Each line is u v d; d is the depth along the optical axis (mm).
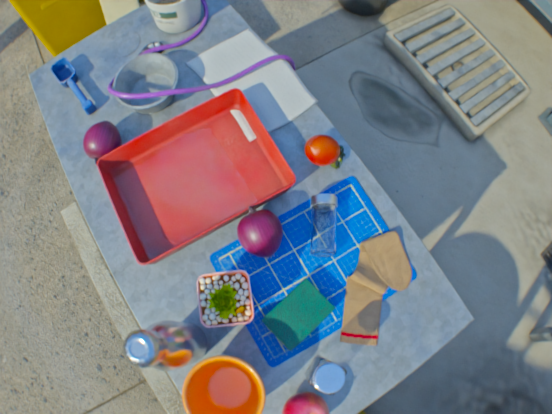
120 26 855
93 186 729
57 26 1309
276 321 618
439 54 1506
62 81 803
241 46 820
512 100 1423
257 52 814
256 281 670
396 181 1388
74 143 759
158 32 844
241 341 641
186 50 825
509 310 1232
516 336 1201
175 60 817
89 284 1282
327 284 667
